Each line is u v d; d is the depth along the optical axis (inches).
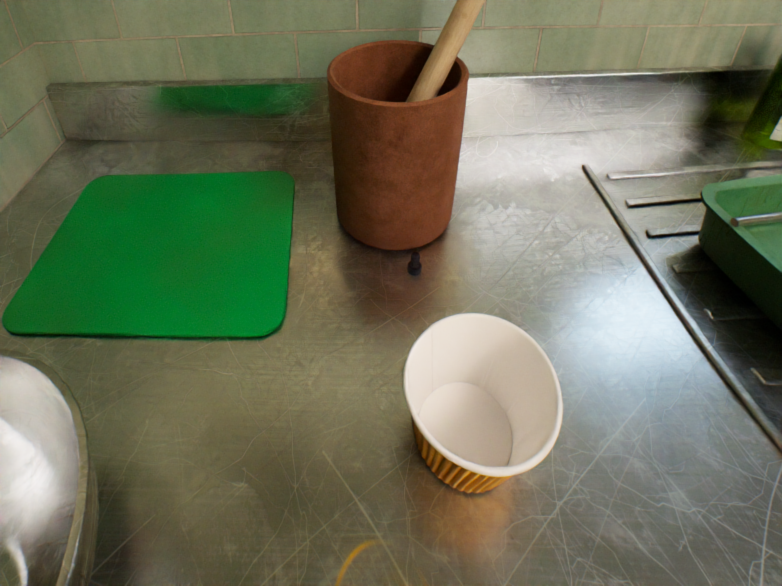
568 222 16.36
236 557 8.07
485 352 10.30
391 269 14.99
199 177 19.55
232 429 10.21
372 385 11.25
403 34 20.08
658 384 10.60
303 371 11.68
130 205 17.84
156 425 10.25
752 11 19.09
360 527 8.41
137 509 8.75
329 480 9.17
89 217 17.12
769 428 9.55
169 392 11.04
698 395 10.30
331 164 20.51
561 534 8.21
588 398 10.45
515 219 16.77
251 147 21.88
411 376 9.24
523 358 9.47
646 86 20.46
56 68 21.22
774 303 11.49
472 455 9.31
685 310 12.25
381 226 15.09
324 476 9.25
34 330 12.42
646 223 15.87
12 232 16.42
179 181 19.30
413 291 14.10
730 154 19.17
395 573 7.82
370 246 16.00
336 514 8.61
